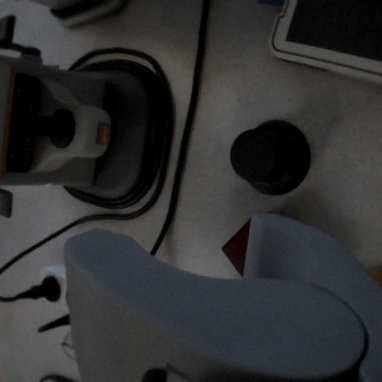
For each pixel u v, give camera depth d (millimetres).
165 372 125
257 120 426
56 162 456
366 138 359
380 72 326
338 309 109
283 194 409
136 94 502
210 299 112
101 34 569
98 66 561
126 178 514
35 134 452
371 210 358
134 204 533
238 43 437
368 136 358
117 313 112
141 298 110
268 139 361
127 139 512
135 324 107
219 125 454
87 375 147
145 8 518
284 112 408
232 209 446
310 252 142
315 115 388
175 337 97
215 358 90
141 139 500
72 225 591
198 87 470
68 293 164
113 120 527
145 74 511
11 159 348
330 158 381
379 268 353
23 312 707
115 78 524
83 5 544
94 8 550
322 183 386
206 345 94
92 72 554
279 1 385
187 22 478
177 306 108
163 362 102
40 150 446
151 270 125
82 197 588
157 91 498
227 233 451
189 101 478
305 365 88
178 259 492
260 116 424
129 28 536
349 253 141
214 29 455
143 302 109
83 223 596
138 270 125
